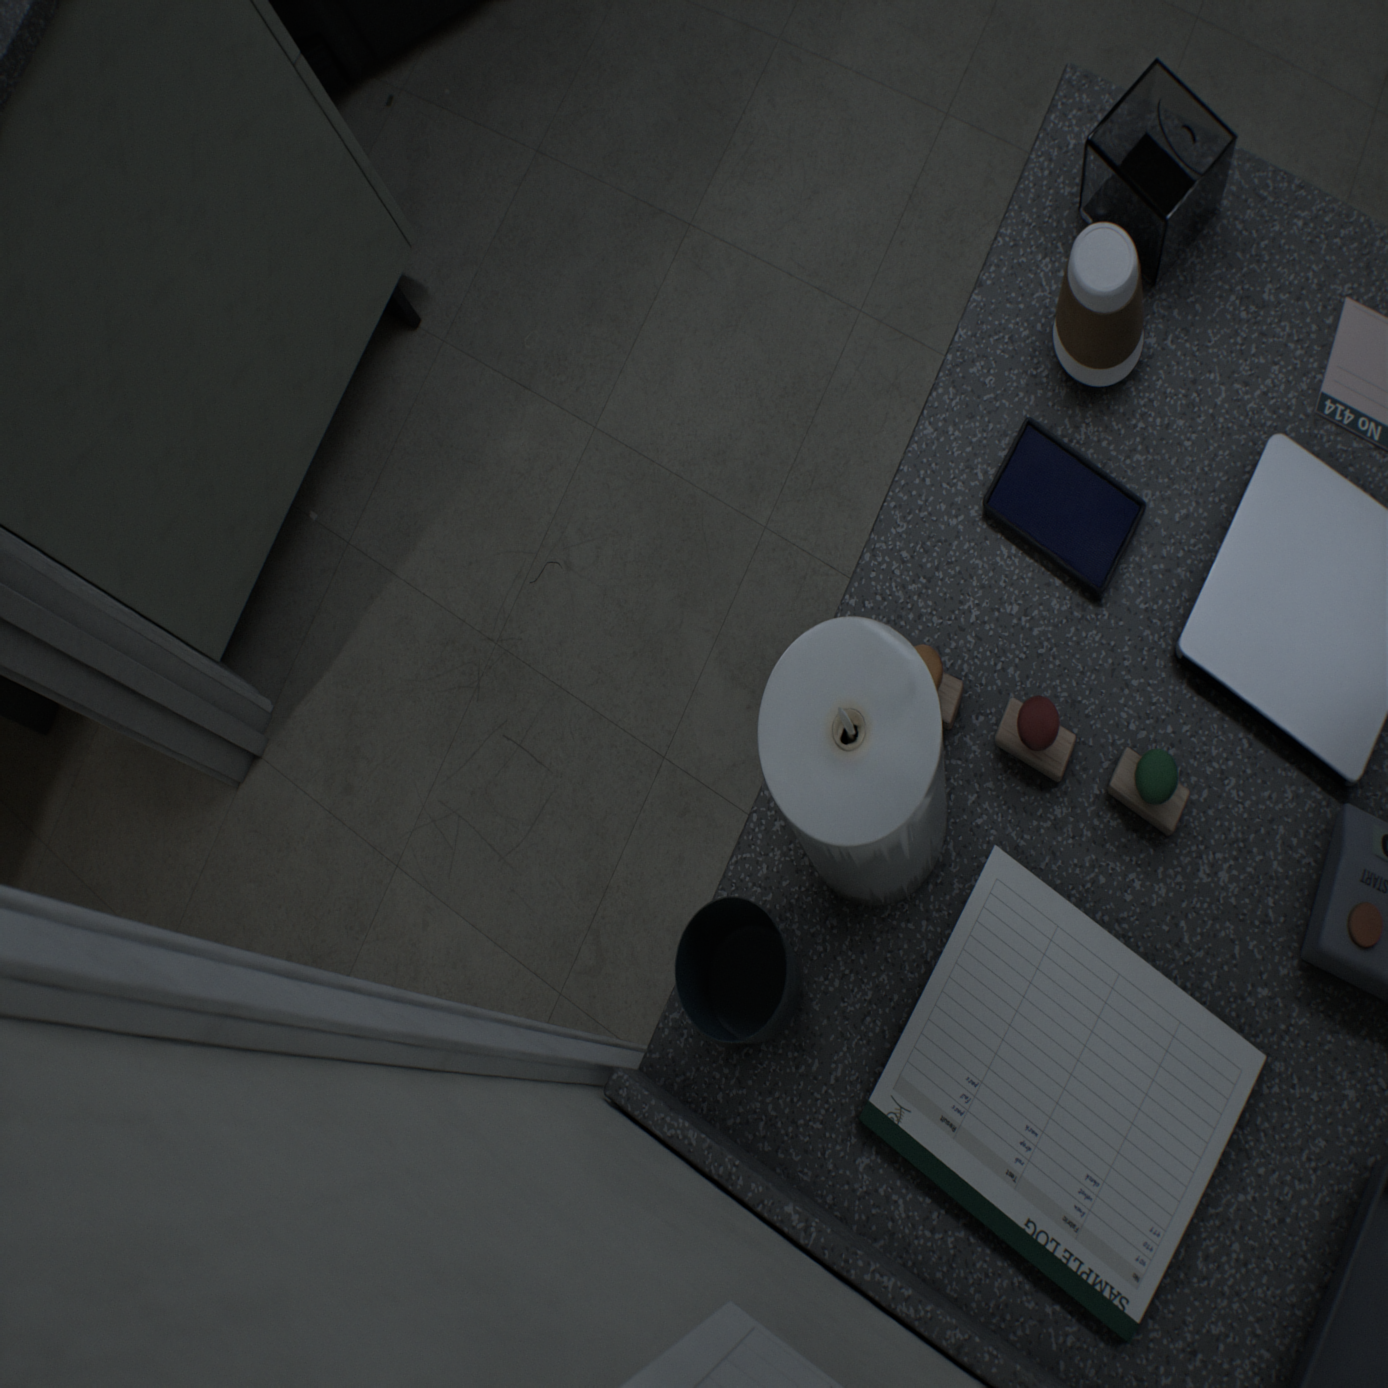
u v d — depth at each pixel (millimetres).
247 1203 319
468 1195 452
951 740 861
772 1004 855
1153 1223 760
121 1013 358
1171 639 836
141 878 1989
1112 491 854
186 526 1730
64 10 1235
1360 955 725
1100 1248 765
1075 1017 794
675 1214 645
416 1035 557
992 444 891
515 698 1884
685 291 1938
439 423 2001
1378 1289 727
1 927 321
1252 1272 753
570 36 2081
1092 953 799
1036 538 862
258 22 1489
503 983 1811
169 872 1977
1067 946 803
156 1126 322
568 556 1905
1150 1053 779
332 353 1876
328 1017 479
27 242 1313
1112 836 824
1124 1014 787
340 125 1700
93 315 1441
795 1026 852
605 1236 521
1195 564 841
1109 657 845
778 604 1813
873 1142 826
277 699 1983
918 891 848
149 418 1589
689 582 1851
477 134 2088
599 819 1820
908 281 1854
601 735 1842
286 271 1717
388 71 2163
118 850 2009
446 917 1849
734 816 1774
